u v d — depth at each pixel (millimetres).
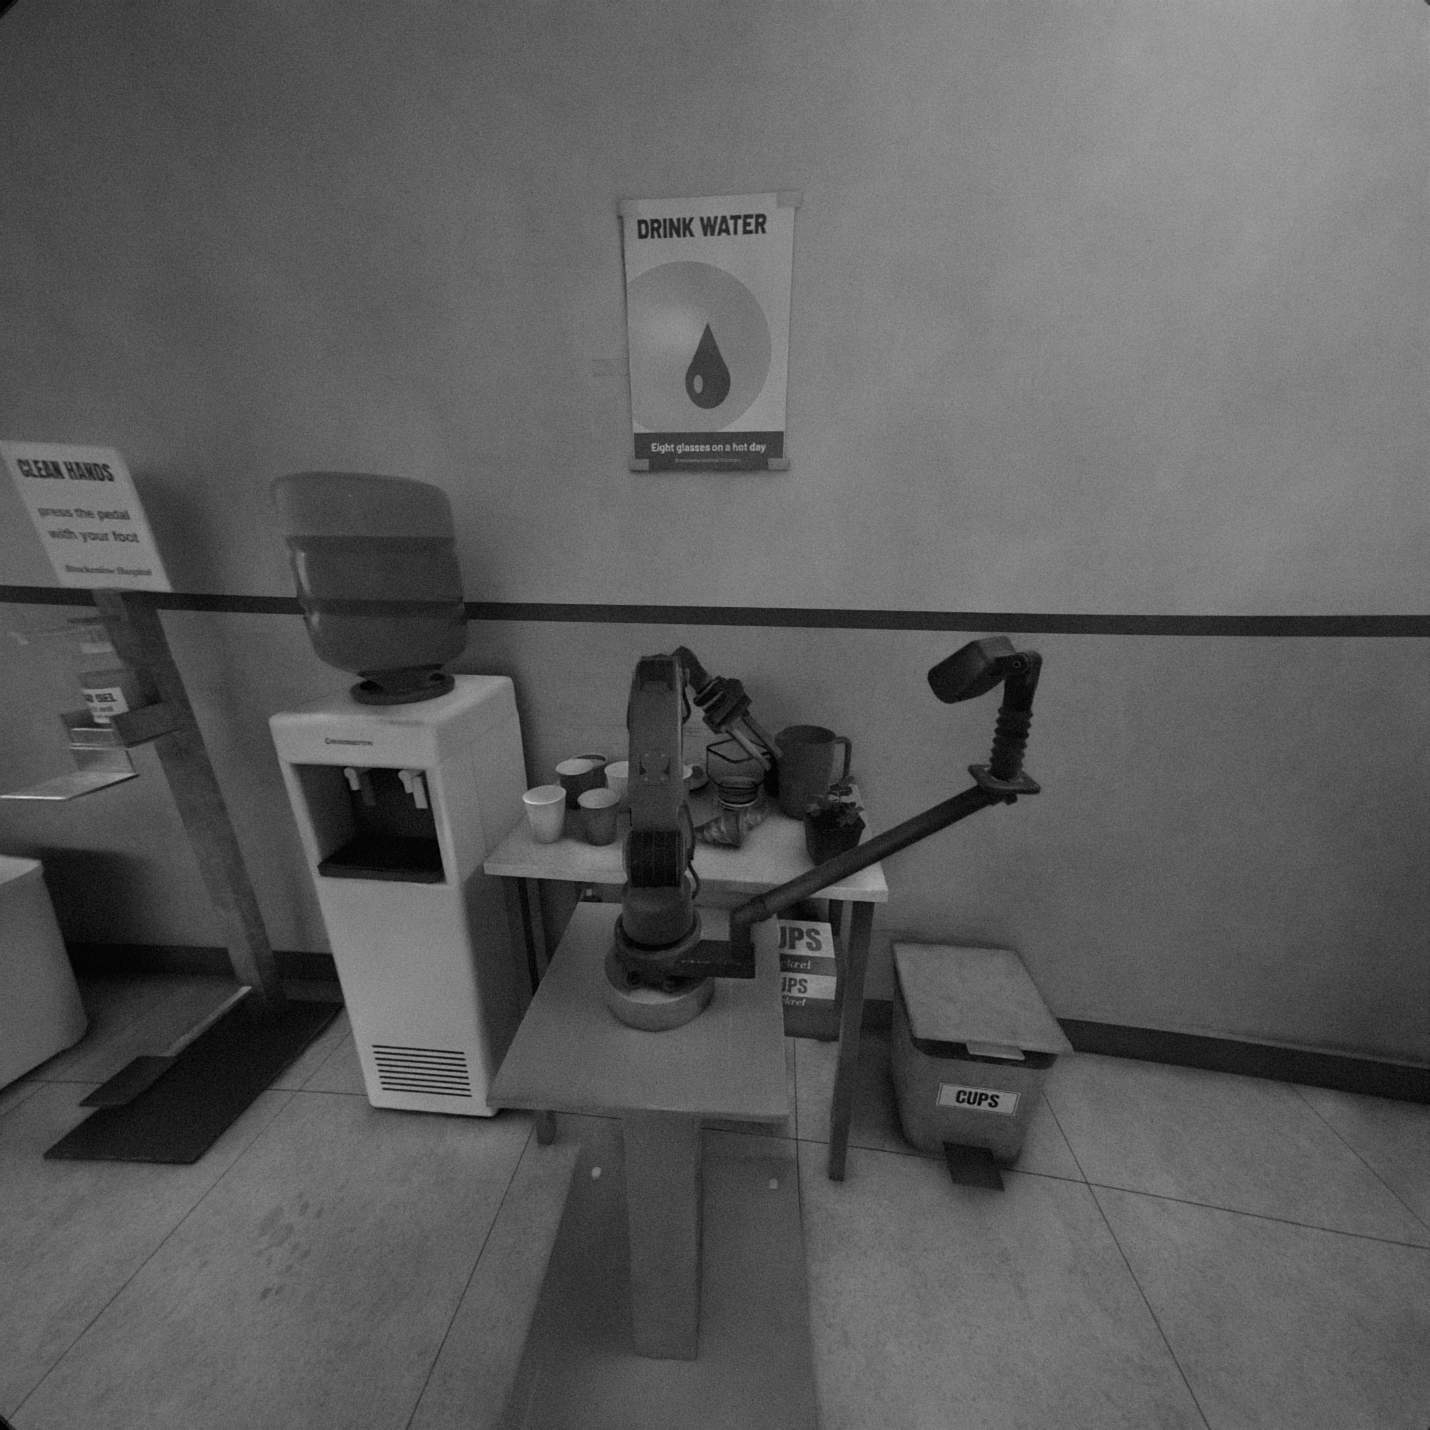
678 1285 857
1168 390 966
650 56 901
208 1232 1100
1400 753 1122
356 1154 1207
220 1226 1107
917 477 1046
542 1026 672
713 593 1159
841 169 916
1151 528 1034
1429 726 1101
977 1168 1140
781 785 1099
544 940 1466
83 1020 1501
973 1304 990
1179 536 1034
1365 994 1300
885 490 1060
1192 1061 1408
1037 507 1042
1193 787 1185
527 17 905
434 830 1140
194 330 1104
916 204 920
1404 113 845
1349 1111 1342
